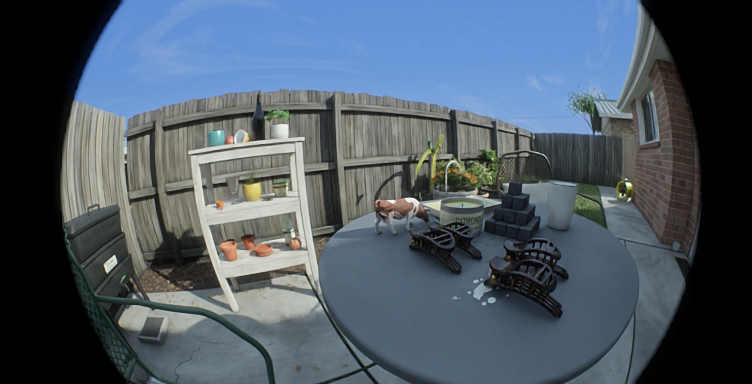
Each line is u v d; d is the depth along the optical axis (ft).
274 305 3.362
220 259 3.040
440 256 0.920
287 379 1.705
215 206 2.984
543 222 1.244
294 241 3.663
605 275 0.457
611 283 0.390
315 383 1.735
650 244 2.009
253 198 3.340
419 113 8.599
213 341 1.938
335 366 2.093
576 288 0.491
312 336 2.677
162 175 3.621
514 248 0.770
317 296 3.839
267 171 5.709
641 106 3.606
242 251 3.504
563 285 0.546
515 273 0.544
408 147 8.641
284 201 3.393
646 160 3.669
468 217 1.158
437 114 9.198
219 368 1.448
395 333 0.528
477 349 0.409
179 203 4.194
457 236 1.010
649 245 2.043
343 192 6.966
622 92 4.892
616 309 0.257
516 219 1.095
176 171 4.055
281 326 2.804
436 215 1.675
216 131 2.731
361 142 7.462
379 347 0.472
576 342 0.265
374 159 7.689
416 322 0.571
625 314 0.202
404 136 8.464
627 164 8.784
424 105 8.892
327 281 0.834
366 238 1.315
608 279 0.423
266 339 2.409
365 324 0.575
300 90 6.003
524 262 0.614
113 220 1.232
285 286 4.087
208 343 1.841
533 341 0.360
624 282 0.335
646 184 3.717
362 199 7.768
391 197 8.476
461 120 10.231
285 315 3.119
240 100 4.978
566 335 0.314
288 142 3.310
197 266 4.249
